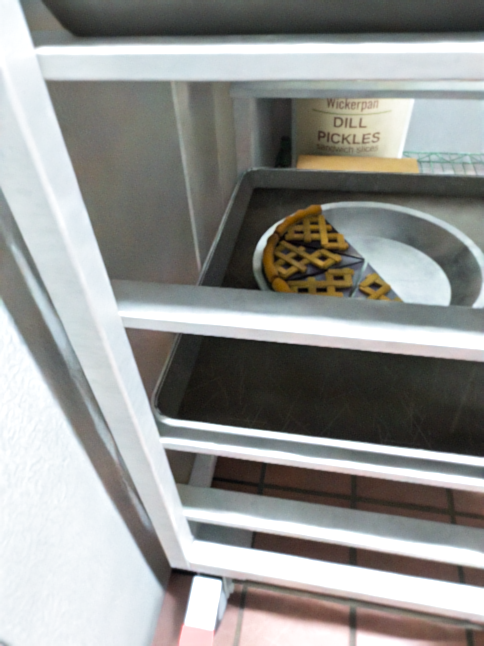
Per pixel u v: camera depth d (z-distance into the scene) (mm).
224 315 282
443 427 383
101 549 430
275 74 176
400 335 263
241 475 784
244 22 179
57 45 189
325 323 273
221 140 744
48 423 324
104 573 441
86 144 341
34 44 192
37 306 299
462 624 616
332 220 591
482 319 269
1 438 276
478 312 273
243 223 629
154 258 498
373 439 378
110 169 381
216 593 531
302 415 399
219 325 278
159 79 185
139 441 345
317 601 642
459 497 739
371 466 363
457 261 519
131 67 184
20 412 292
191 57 177
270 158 1341
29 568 317
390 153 1020
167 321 284
